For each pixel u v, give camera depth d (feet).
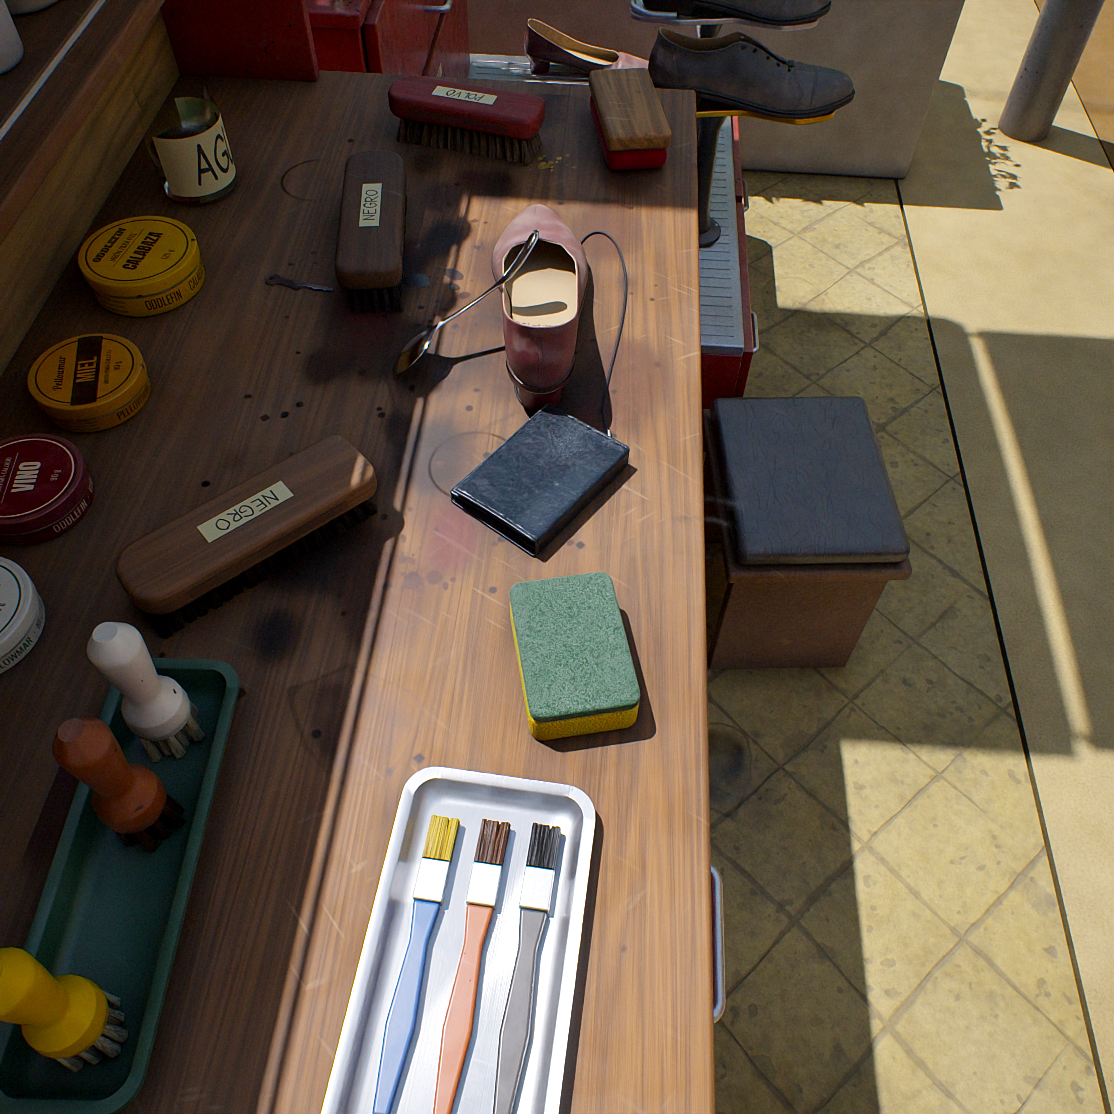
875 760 4.575
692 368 2.518
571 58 5.943
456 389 2.457
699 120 4.602
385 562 2.136
